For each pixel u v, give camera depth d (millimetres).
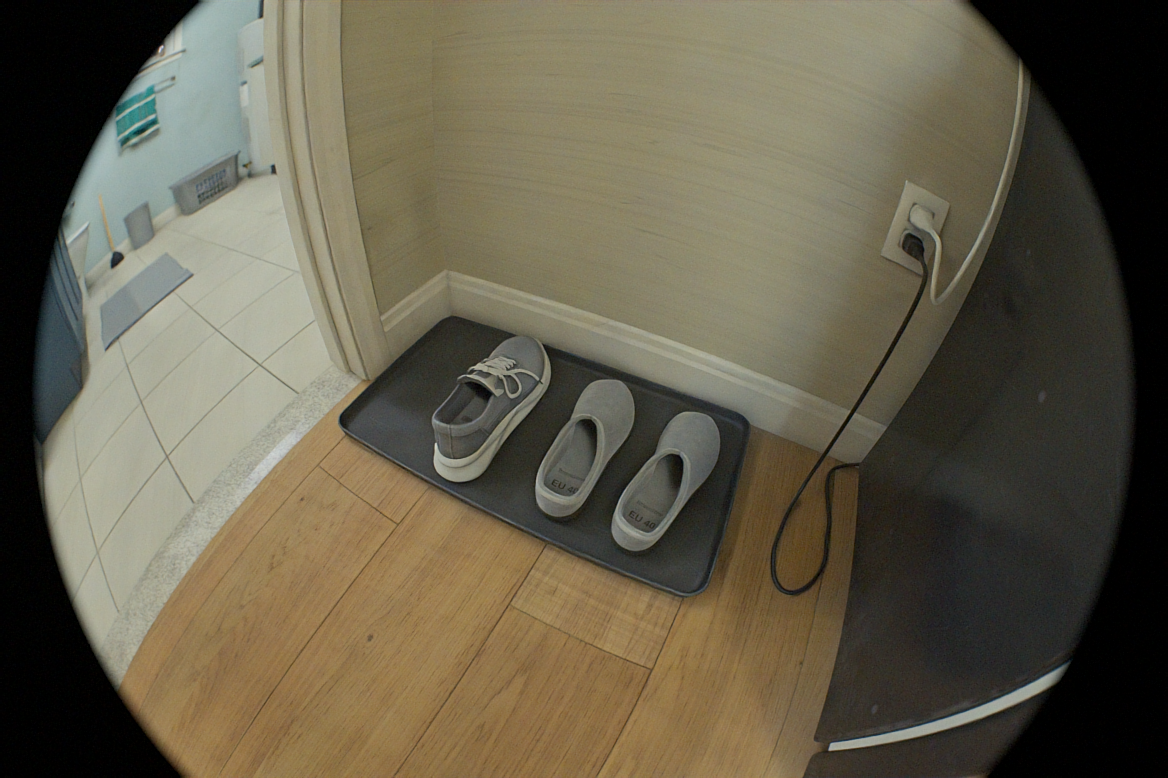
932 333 459
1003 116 214
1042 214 186
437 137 620
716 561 508
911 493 396
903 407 499
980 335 318
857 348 542
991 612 174
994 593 181
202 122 1550
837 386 597
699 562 527
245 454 575
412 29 440
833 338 554
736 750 346
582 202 604
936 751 136
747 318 606
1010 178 260
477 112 561
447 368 756
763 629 460
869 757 207
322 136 418
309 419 646
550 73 477
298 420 640
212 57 1256
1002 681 119
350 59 386
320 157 435
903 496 414
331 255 544
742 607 483
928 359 484
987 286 310
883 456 519
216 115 1631
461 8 432
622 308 701
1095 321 119
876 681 280
